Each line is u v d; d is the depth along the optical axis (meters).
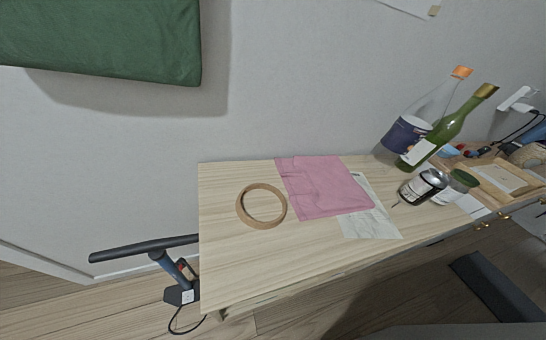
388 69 0.417
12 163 0.329
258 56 0.315
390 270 1.192
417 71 0.447
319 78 0.382
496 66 0.520
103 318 0.754
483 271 1.341
